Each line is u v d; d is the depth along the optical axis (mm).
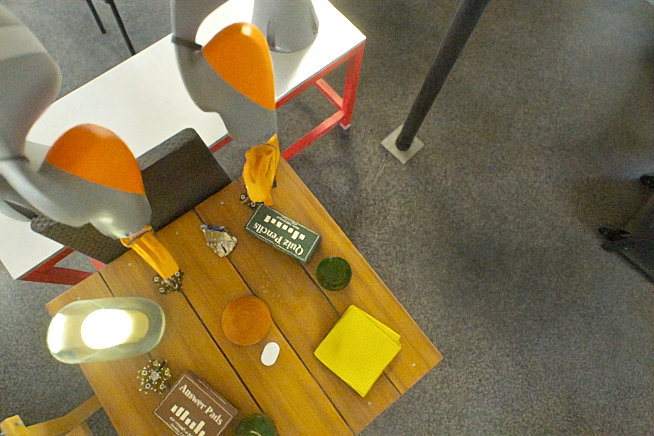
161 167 733
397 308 831
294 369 787
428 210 1686
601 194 1743
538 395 1480
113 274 827
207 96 571
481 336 1536
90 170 512
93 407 936
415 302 1566
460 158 1767
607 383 1504
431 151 1771
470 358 1510
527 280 1612
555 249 1657
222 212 879
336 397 774
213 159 815
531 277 1616
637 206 1733
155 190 769
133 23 1910
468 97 1867
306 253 812
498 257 1636
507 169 1761
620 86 1921
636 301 1605
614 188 1755
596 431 1452
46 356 1448
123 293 816
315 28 1140
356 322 808
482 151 1783
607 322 1574
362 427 760
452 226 1668
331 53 1138
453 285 1593
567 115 1860
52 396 1410
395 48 1934
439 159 1761
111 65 1834
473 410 1454
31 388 1415
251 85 564
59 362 1444
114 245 813
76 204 515
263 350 795
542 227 1685
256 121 612
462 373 1492
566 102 1882
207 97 573
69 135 518
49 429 790
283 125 1778
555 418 1459
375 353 791
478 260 1629
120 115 1048
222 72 542
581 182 1757
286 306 823
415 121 1500
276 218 832
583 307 1588
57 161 506
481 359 1510
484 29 1993
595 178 1766
